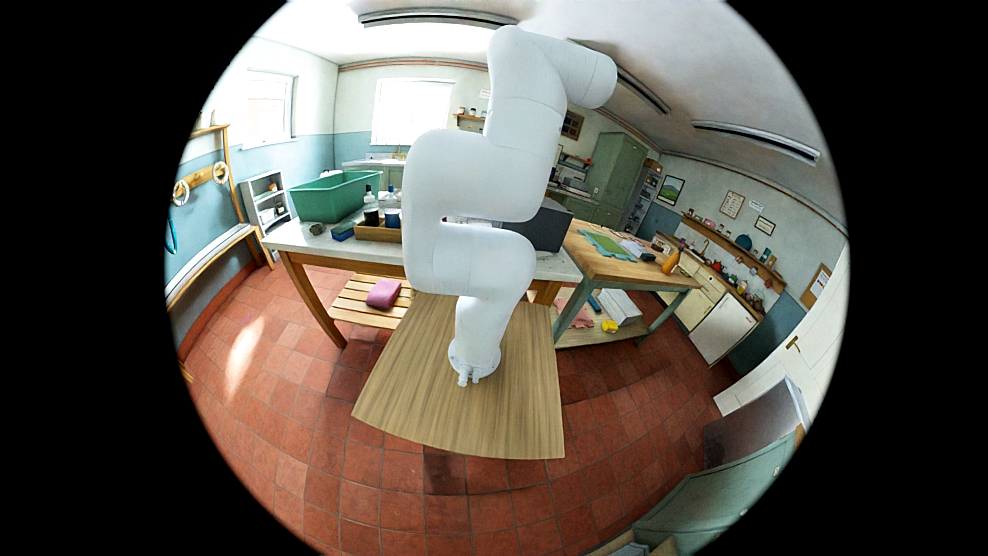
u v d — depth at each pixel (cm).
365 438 47.7
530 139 13.5
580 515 32.9
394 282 100.9
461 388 31.4
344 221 53.8
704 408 77.6
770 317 70.9
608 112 204.2
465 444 22.3
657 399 92.1
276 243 32.3
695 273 161.0
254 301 62.3
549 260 63.4
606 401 92.2
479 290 20.6
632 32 44.5
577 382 103.4
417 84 160.0
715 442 41.2
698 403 83.2
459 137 13.3
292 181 117.0
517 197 16.0
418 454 51.6
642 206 302.9
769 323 70.7
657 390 98.9
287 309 77.5
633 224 328.5
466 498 39.3
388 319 83.6
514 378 35.9
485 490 44.1
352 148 184.4
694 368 118.1
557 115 13.0
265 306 66.9
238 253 57.4
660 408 85.2
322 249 38.7
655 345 142.6
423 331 40.2
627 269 71.0
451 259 18.4
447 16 57.7
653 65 67.0
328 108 125.8
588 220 255.2
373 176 68.3
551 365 40.4
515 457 21.7
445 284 19.2
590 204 239.5
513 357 40.5
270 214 87.1
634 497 35.5
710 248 169.2
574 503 39.1
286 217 113.9
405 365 31.8
